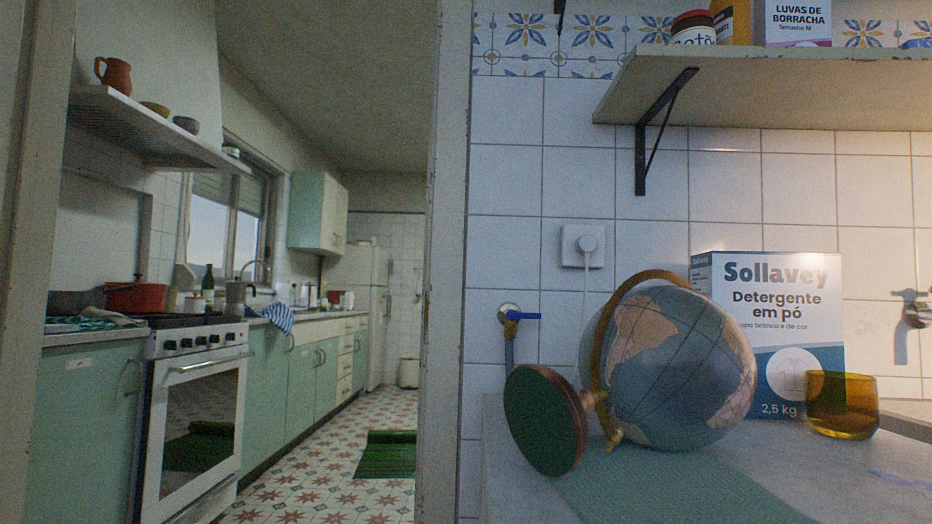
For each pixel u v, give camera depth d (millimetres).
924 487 434
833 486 427
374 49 2696
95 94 1388
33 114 948
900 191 876
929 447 566
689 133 887
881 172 880
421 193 5285
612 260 868
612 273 866
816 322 684
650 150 885
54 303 1548
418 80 3068
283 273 3798
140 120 1585
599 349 476
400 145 4388
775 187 878
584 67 897
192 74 2033
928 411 813
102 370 1295
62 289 1700
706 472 448
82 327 1275
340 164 5070
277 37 2597
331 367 3373
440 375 852
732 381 436
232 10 2363
